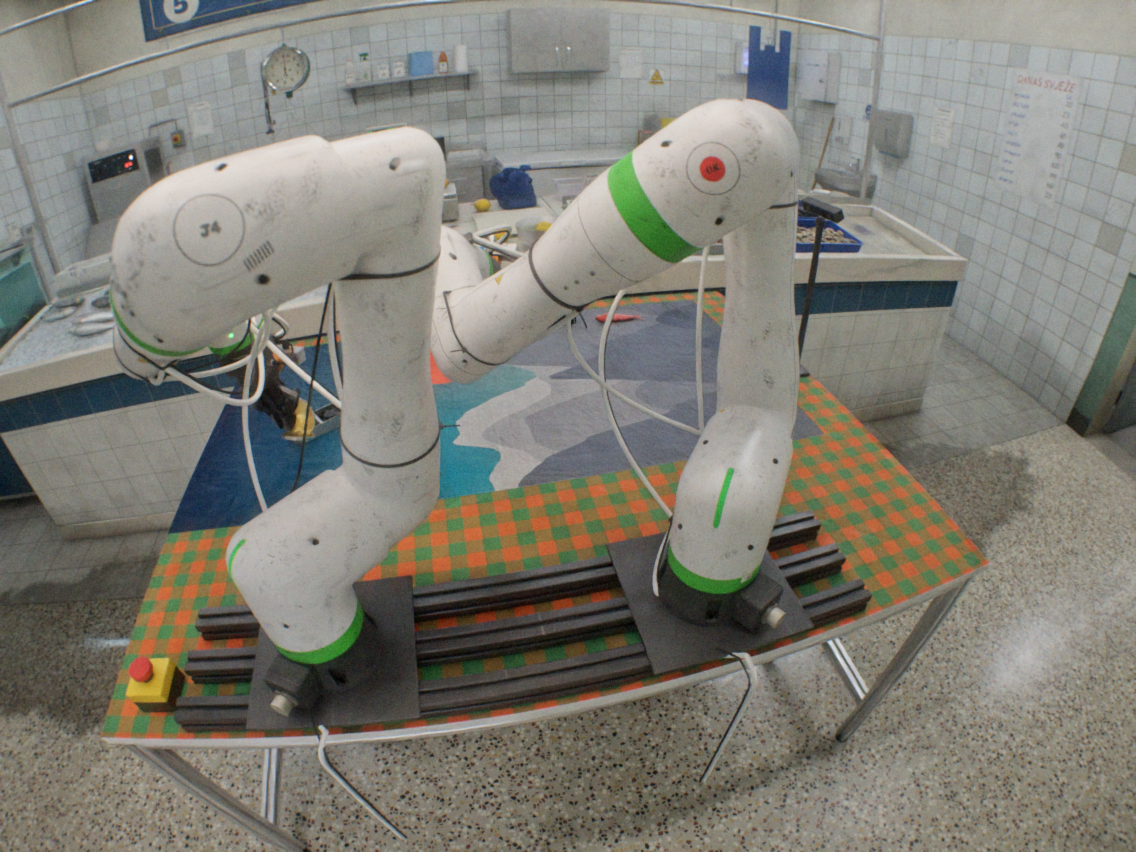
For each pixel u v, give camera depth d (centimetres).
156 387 166.9
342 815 116.1
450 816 118.8
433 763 131.4
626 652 72.8
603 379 80.3
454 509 102.6
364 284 46.1
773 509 65.7
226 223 29.7
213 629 74.0
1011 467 223.8
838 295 211.7
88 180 317.3
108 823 100.3
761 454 67.4
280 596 54.8
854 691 123.4
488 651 75.8
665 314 171.4
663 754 133.5
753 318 70.4
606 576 84.6
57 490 176.2
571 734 139.8
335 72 367.7
